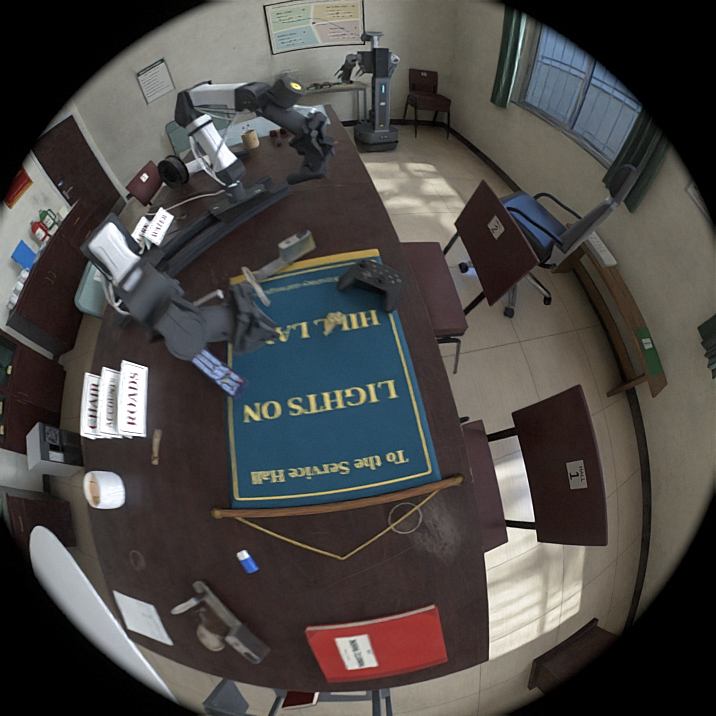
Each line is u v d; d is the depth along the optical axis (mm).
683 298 549
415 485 429
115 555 346
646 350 830
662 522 547
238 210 691
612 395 1117
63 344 1340
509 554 911
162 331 245
